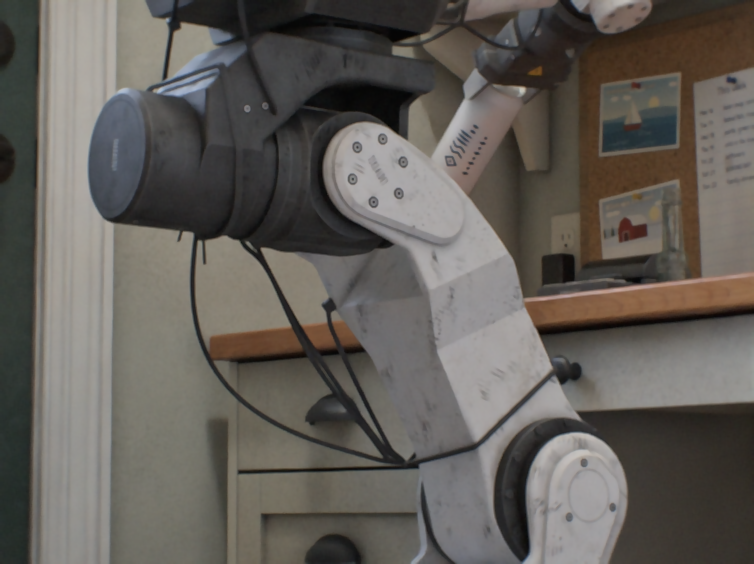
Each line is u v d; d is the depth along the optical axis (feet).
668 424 8.409
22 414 8.482
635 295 6.946
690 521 8.440
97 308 8.626
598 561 6.312
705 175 9.199
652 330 7.012
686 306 6.767
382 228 6.074
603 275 8.823
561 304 7.216
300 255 6.496
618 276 8.779
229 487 8.842
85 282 8.628
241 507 8.766
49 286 8.540
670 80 9.399
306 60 6.031
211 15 6.247
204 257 6.135
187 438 8.937
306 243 6.135
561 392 6.489
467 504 6.408
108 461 8.578
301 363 8.509
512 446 6.331
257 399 8.728
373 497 8.096
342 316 6.546
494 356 6.360
